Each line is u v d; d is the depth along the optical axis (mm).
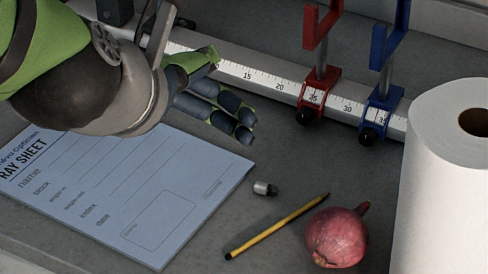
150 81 682
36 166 1243
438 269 926
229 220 1178
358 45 1446
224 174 1230
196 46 1371
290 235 1159
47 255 1139
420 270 943
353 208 1193
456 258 908
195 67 788
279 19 1498
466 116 902
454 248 901
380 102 1260
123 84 662
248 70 1334
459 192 856
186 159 1251
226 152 1261
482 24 1408
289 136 1293
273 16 1504
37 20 565
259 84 1327
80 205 1190
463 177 844
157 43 700
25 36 556
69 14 604
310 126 1308
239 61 1345
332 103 1288
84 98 619
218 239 1155
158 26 696
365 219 1179
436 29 1452
